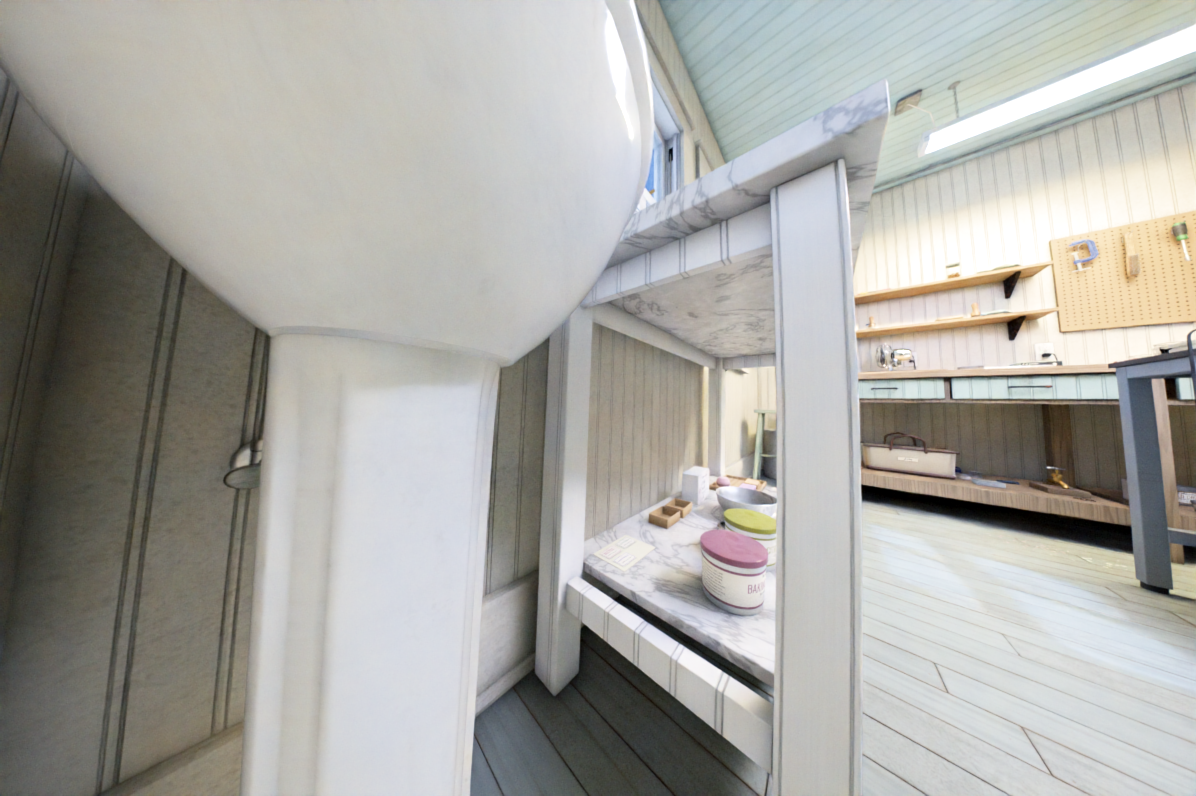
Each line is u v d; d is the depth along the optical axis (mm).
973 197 1796
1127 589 818
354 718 167
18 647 202
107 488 233
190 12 79
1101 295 1437
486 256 152
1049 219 1580
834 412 255
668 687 362
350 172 108
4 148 167
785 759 255
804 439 269
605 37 132
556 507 526
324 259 124
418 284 146
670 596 458
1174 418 1283
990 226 1738
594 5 123
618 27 136
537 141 132
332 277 130
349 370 173
